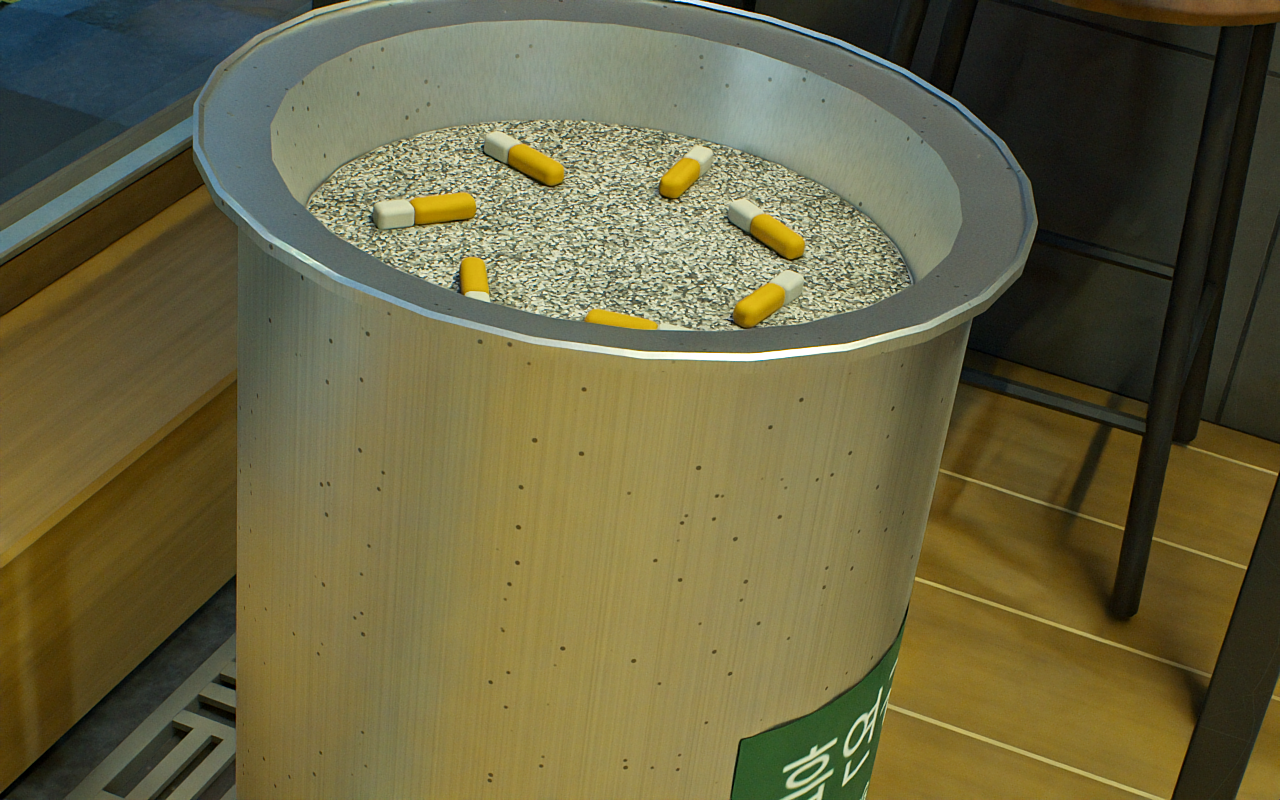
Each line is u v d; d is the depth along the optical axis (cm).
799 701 67.6
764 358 56.9
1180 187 171.5
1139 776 141.7
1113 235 175.6
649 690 64.3
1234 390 178.7
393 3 73.2
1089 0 131.7
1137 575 152.8
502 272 66.3
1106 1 131.4
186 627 140.4
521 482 59.9
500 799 66.4
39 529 117.6
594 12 75.4
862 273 69.6
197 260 143.4
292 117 67.3
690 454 59.6
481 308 57.6
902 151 71.7
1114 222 175.0
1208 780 90.1
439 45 72.9
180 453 129.3
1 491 119.6
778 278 67.0
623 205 71.1
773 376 59.0
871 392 61.5
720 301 66.7
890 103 72.7
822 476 62.2
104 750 129.9
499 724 64.8
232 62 67.1
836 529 64.0
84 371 130.6
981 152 70.1
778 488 61.5
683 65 75.5
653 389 58.2
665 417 58.8
